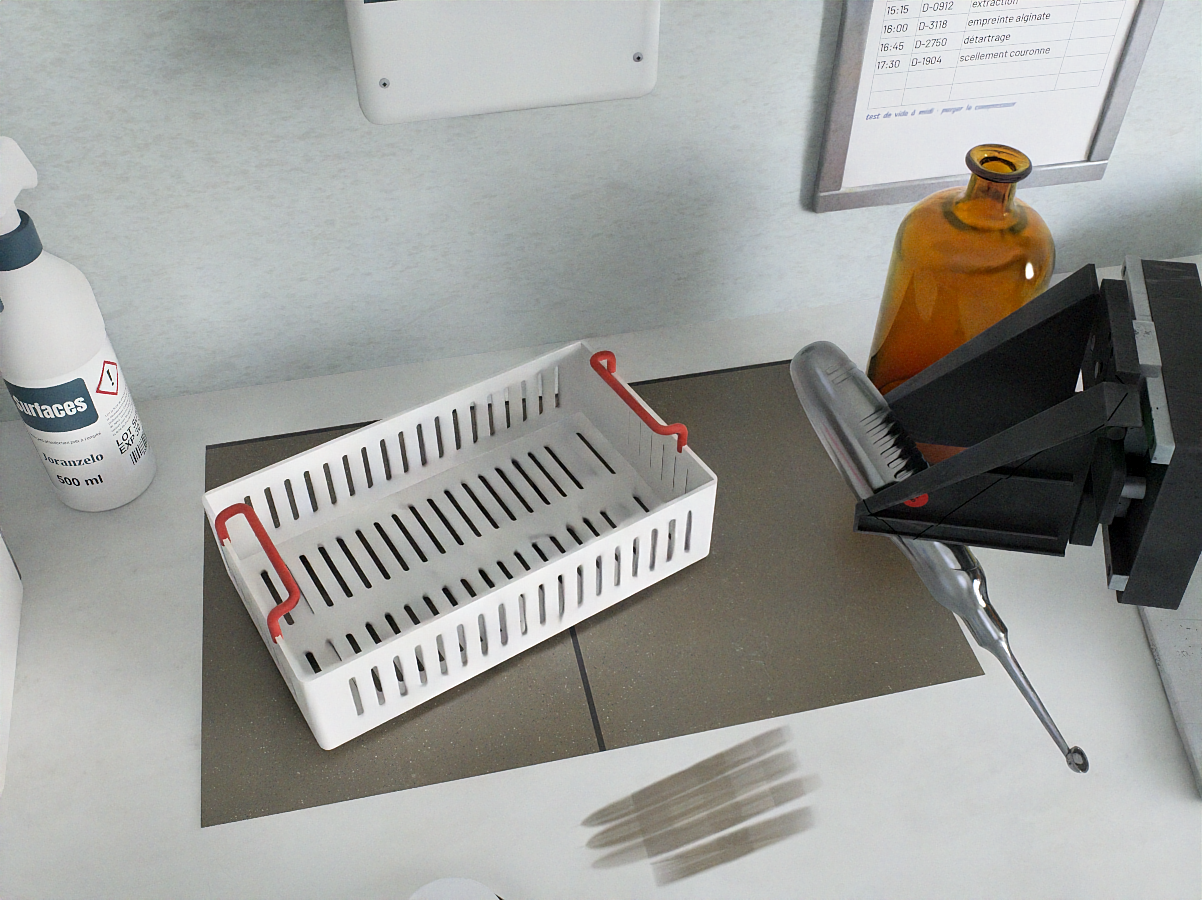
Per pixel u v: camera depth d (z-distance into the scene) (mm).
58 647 699
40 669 688
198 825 620
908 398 431
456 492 777
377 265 814
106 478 755
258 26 676
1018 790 637
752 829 621
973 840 616
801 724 666
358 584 722
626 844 615
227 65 689
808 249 890
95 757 648
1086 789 637
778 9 742
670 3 723
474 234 814
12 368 681
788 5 742
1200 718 657
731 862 608
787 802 632
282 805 627
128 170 722
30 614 716
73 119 690
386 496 774
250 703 672
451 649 649
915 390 428
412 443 756
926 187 858
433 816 625
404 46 607
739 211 850
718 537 762
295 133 730
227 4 663
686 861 608
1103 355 370
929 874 603
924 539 407
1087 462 369
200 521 771
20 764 644
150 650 699
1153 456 333
